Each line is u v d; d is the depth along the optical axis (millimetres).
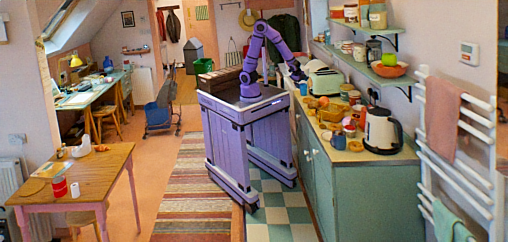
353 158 1647
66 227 2467
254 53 2369
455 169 1355
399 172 1616
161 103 3935
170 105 4118
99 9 4175
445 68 1353
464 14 1207
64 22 3927
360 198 1664
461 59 1227
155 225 2465
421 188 1472
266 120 2875
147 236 2368
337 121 2073
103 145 2322
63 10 3716
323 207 1988
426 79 1329
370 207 1664
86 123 3407
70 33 3939
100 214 1799
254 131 3073
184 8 7536
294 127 2827
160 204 2706
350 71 2551
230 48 4712
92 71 4787
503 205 1052
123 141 3982
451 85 1194
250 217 2434
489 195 1079
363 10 1831
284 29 4472
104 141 4045
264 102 2428
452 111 1181
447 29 1315
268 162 2854
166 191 2871
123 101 5073
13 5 2243
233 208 2557
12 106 2368
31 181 2010
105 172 2013
